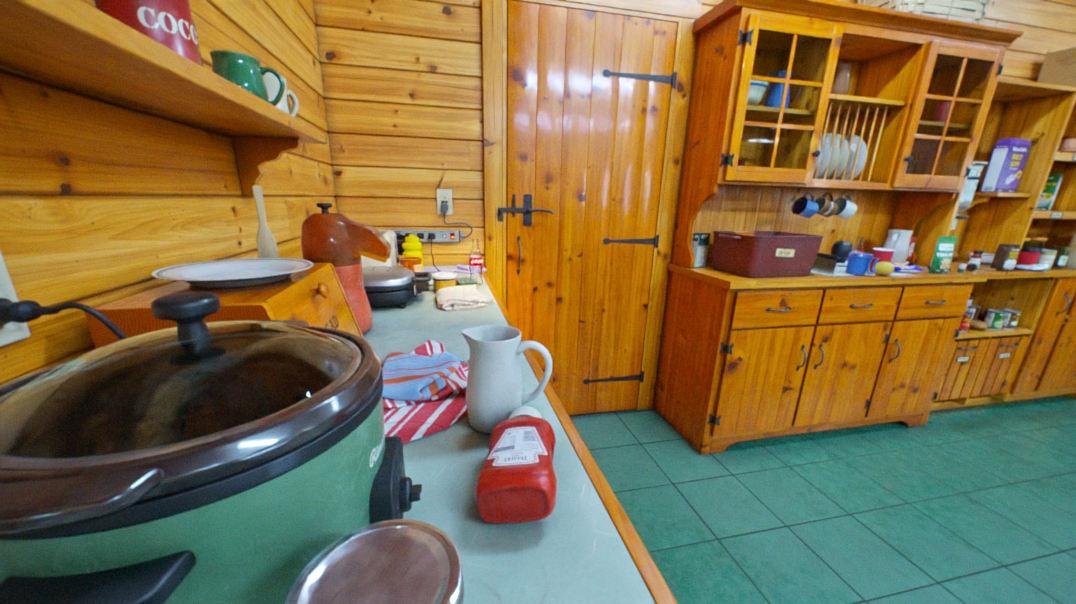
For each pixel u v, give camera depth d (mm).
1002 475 1917
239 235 914
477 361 543
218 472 219
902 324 2041
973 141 2036
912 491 1794
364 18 1607
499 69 1748
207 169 799
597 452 2017
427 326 1031
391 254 1455
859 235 2443
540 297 2092
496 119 1802
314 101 1517
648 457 1988
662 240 2155
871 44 1882
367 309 952
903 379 2160
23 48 369
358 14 1599
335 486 281
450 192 1860
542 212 1968
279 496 246
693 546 1479
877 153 2065
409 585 213
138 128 620
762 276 1821
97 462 205
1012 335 2470
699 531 1547
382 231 1545
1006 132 2413
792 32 1669
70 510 177
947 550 1488
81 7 325
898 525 1599
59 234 485
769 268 1817
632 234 2106
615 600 335
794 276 1886
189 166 742
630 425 2268
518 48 1742
